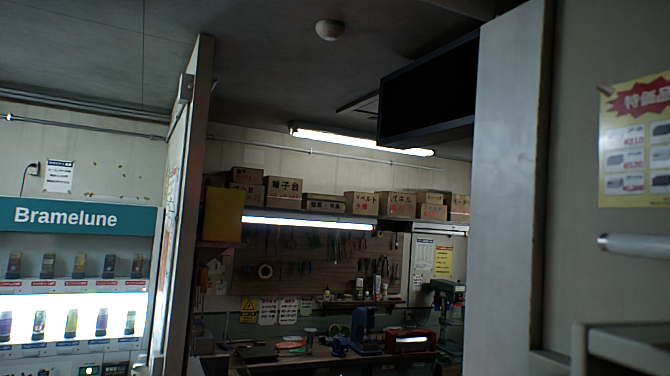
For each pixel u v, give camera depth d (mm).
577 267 760
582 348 495
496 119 927
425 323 3883
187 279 1548
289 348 3079
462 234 3875
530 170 833
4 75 2415
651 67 685
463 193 4218
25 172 2650
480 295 919
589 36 785
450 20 1344
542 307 815
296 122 2924
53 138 2794
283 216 3150
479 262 930
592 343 484
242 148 3305
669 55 665
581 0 809
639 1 714
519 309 825
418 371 3246
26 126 2738
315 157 3561
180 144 1934
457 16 1316
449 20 1345
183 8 1406
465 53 1308
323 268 3531
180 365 1529
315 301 3516
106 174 2910
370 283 3713
